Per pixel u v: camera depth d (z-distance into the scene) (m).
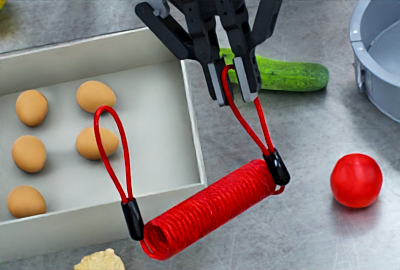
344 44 1.383
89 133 1.277
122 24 1.491
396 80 1.208
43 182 1.290
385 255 1.133
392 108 1.260
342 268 1.130
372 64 1.234
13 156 1.289
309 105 1.314
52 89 1.410
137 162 1.287
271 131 1.293
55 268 1.196
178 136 1.307
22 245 1.195
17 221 1.164
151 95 1.369
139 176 1.270
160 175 1.266
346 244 1.152
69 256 1.205
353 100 1.307
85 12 1.525
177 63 1.405
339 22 1.416
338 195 1.165
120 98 1.375
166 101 1.356
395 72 1.328
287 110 1.314
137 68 1.412
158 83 1.383
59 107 1.382
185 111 1.337
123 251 1.197
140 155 1.295
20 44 1.497
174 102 1.352
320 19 1.427
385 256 1.132
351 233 1.161
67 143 1.332
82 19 1.514
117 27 1.488
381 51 1.360
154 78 1.392
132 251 1.195
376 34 1.370
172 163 1.276
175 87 1.372
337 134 1.271
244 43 0.792
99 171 1.287
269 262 1.152
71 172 1.294
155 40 1.381
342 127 1.278
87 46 1.374
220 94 0.813
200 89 1.368
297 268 1.140
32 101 1.339
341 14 1.427
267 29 0.782
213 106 1.341
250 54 0.801
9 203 1.228
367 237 1.154
